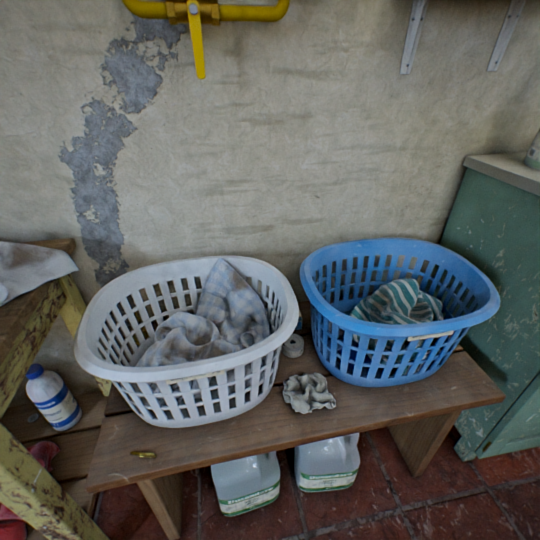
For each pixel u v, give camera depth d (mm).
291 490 954
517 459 1034
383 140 766
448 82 719
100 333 626
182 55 589
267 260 902
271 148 722
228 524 888
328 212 852
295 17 591
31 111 593
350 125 728
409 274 1055
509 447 924
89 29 544
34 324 610
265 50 611
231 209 789
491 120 795
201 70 532
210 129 672
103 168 673
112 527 887
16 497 538
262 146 715
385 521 895
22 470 526
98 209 720
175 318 670
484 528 890
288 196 800
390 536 869
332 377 762
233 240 841
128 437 644
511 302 763
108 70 580
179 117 647
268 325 779
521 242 721
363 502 930
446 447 1060
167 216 764
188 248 827
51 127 612
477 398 717
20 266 619
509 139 837
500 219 766
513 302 758
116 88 597
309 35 612
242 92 644
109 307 676
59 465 816
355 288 917
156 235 787
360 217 882
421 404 704
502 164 761
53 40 544
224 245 844
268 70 631
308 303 986
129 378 496
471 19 657
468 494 954
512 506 933
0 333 480
